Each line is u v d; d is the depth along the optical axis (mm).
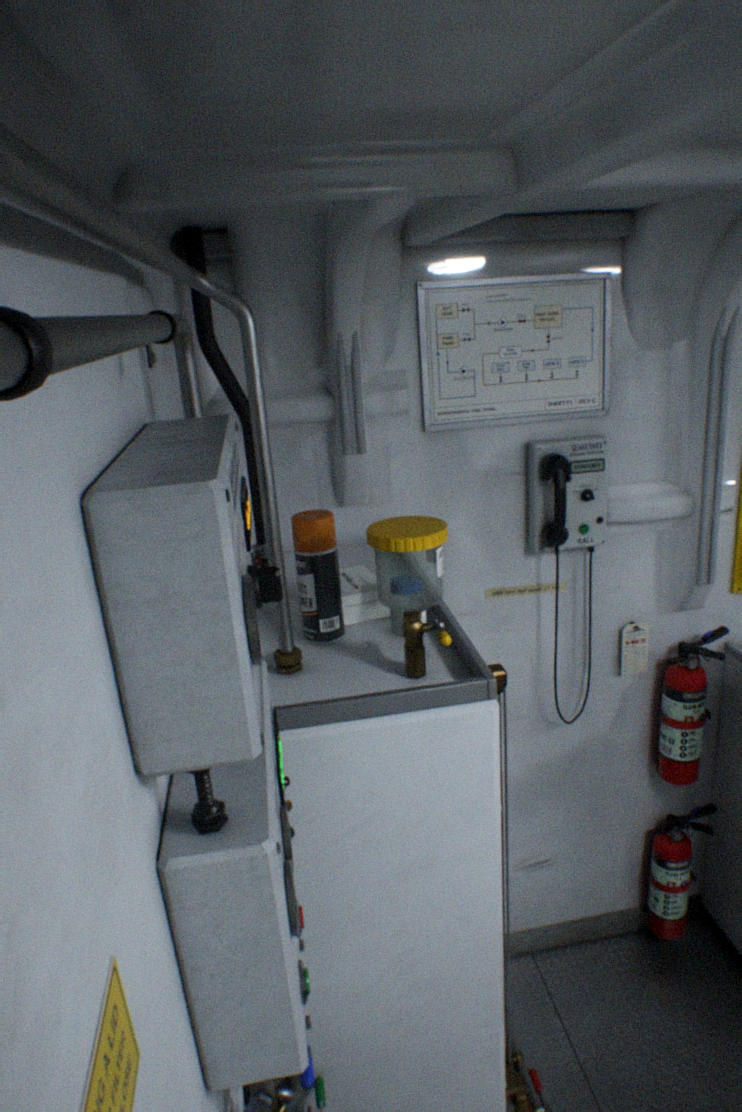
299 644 1157
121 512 443
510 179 793
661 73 495
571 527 1674
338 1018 1077
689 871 1985
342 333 1416
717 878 2062
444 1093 1164
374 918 1031
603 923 2127
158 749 495
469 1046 1141
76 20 377
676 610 1843
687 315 1613
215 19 391
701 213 1385
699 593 1774
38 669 335
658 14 420
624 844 2052
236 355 1488
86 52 423
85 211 322
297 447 1565
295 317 1459
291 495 1593
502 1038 1158
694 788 2035
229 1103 712
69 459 431
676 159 812
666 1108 1673
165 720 489
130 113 557
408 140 724
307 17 397
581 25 435
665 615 1847
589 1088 1731
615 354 1622
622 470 1708
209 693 489
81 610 419
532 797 1947
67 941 326
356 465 1535
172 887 529
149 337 476
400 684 1016
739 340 1662
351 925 1028
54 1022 297
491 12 407
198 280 886
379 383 1548
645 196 1285
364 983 1064
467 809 1001
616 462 1700
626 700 1905
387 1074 1129
